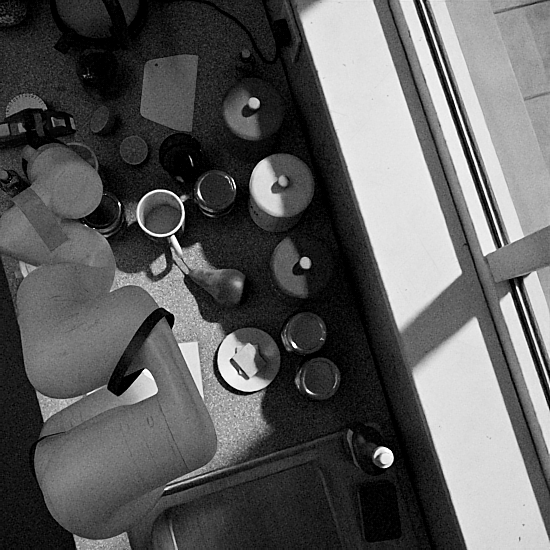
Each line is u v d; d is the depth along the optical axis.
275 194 1.197
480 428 1.047
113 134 1.342
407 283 1.067
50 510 0.674
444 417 1.046
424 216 1.081
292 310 1.323
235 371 1.298
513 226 1.052
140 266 1.314
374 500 1.256
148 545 1.252
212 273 1.280
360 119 1.094
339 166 1.205
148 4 1.378
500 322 1.048
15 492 2.109
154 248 1.320
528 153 1.120
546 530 1.035
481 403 1.052
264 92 1.220
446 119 1.066
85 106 1.345
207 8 1.385
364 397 1.311
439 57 1.077
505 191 1.058
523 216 1.106
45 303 0.734
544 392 1.024
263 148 1.280
